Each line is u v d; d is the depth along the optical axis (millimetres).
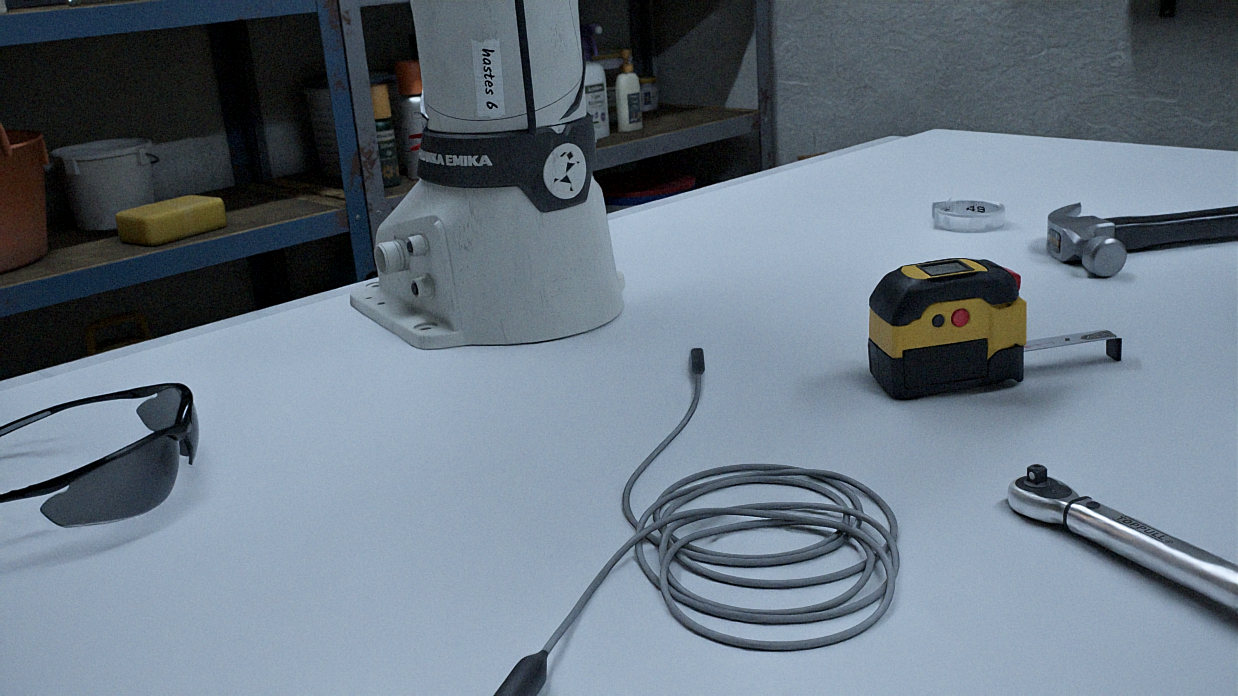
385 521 571
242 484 624
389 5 2722
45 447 692
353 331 861
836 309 830
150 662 470
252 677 455
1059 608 461
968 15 2615
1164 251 907
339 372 779
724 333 798
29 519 602
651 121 2971
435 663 455
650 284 921
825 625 461
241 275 2597
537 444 645
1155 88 2367
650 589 495
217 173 2516
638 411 680
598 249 836
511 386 732
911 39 2733
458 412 698
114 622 501
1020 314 656
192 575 535
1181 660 424
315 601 505
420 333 813
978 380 666
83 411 744
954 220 1001
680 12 3220
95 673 465
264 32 2529
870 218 1070
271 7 2058
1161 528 513
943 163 1277
